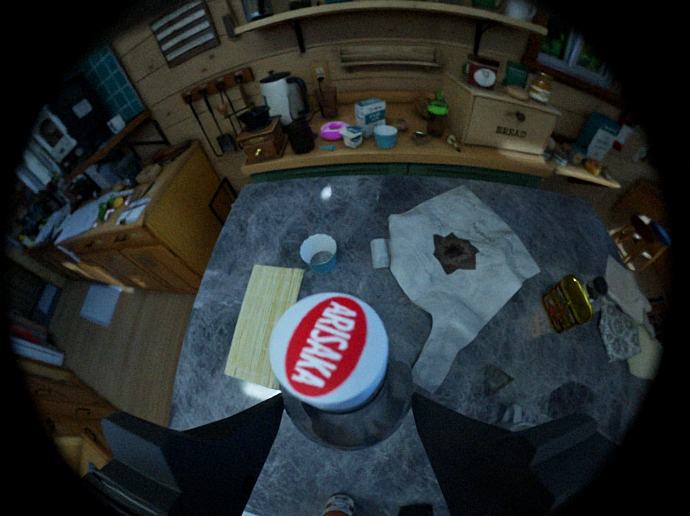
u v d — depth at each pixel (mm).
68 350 1345
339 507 198
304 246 453
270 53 647
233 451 56
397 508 220
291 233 528
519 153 568
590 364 260
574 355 282
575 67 450
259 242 528
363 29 557
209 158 1132
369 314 59
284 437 307
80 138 534
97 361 1266
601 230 409
